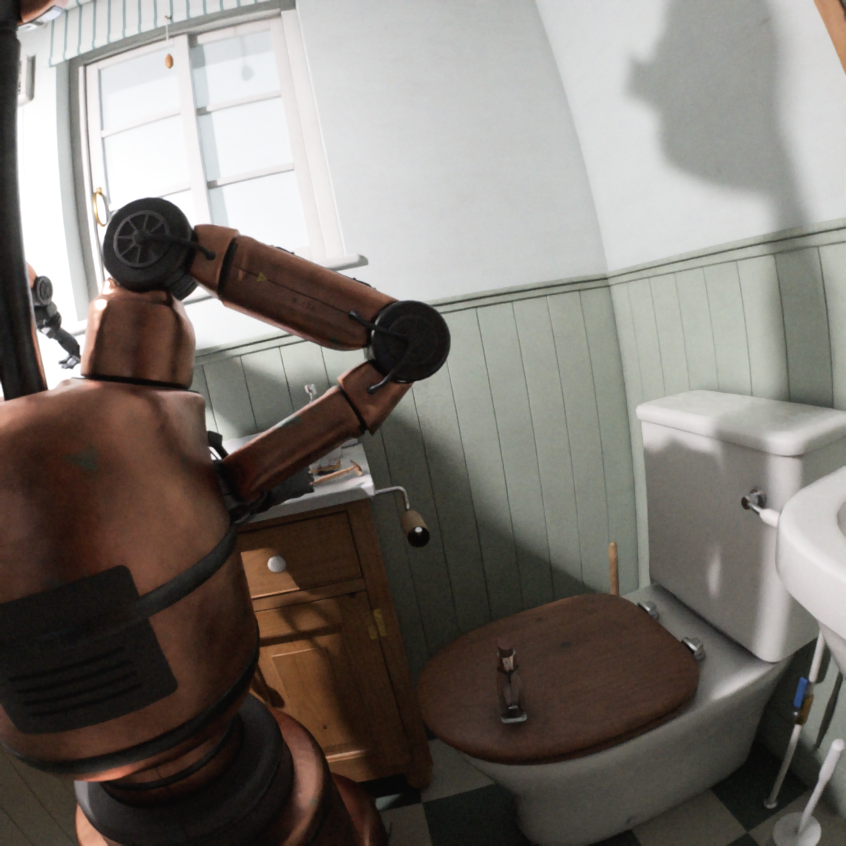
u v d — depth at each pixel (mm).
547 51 1105
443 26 1064
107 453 350
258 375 1122
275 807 478
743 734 706
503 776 615
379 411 563
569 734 576
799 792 607
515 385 1204
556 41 1070
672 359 1013
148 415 398
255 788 459
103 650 322
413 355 547
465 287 1169
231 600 447
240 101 1165
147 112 1112
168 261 481
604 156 1067
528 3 1077
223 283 512
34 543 300
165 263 480
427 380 1174
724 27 562
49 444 318
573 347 1210
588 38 938
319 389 1145
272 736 539
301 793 511
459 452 1209
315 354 1133
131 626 339
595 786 624
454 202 1137
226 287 514
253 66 1164
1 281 387
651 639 721
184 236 483
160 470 391
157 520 375
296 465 555
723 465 670
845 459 542
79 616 312
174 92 1113
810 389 637
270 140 1205
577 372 1220
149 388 427
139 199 472
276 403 1136
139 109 1107
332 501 797
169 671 360
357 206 1110
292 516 813
